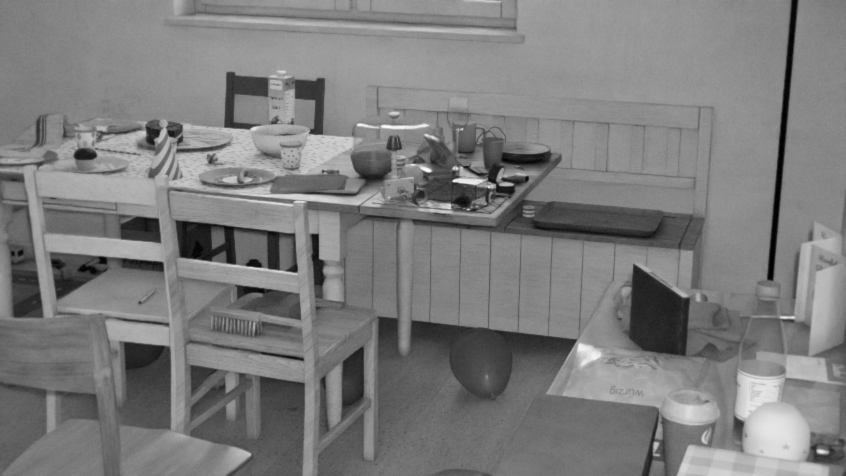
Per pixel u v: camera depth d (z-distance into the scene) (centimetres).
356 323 370.0
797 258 482.5
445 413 425.0
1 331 236.3
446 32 496.7
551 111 490.8
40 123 453.5
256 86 524.2
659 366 200.4
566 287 468.2
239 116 535.4
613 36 482.3
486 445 402.0
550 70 492.4
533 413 179.1
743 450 176.1
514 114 495.4
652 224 472.6
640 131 483.6
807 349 226.5
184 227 501.6
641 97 484.8
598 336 231.4
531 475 160.9
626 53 482.4
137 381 448.0
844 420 197.7
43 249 370.9
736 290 492.2
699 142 476.9
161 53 538.8
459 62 502.1
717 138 480.3
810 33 461.6
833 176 471.4
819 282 220.3
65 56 552.5
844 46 459.4
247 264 495.4
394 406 429.9
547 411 179.8
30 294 534.3
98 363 238.0
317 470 384.2
